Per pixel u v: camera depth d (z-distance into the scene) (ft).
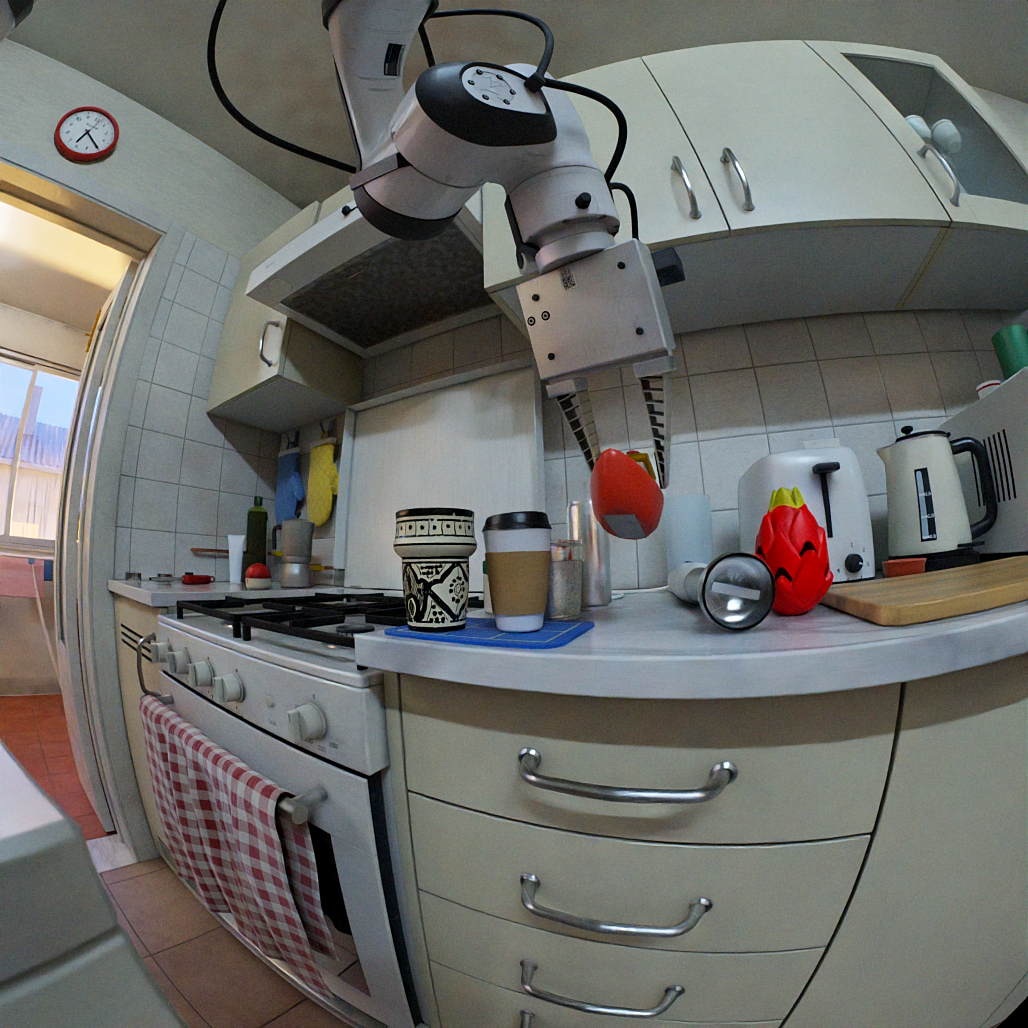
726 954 0.632
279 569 4.486
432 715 1.185
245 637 1.716
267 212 4.457
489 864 1.022
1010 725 0.411
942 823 0.450
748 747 0.783
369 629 1.847
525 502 2.973
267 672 1.448
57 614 3.216
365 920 1.078
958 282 1.423
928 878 0.403
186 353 3.609
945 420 1.784
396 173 0.834
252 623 1.688
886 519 1.977
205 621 2.156
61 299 5.124
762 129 1.568
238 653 1.568
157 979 0.927
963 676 0.536
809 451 1.456
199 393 3.774
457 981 0.973
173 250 3.297
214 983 1.146
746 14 1.846
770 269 1.898
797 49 1.388
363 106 0.875
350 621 2.598
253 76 2.643
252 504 4.353
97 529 2.696
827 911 0.540
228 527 4.039
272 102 3.085
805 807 0.676
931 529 1.307
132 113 2.309
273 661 1.434
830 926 0.513
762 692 0.695
